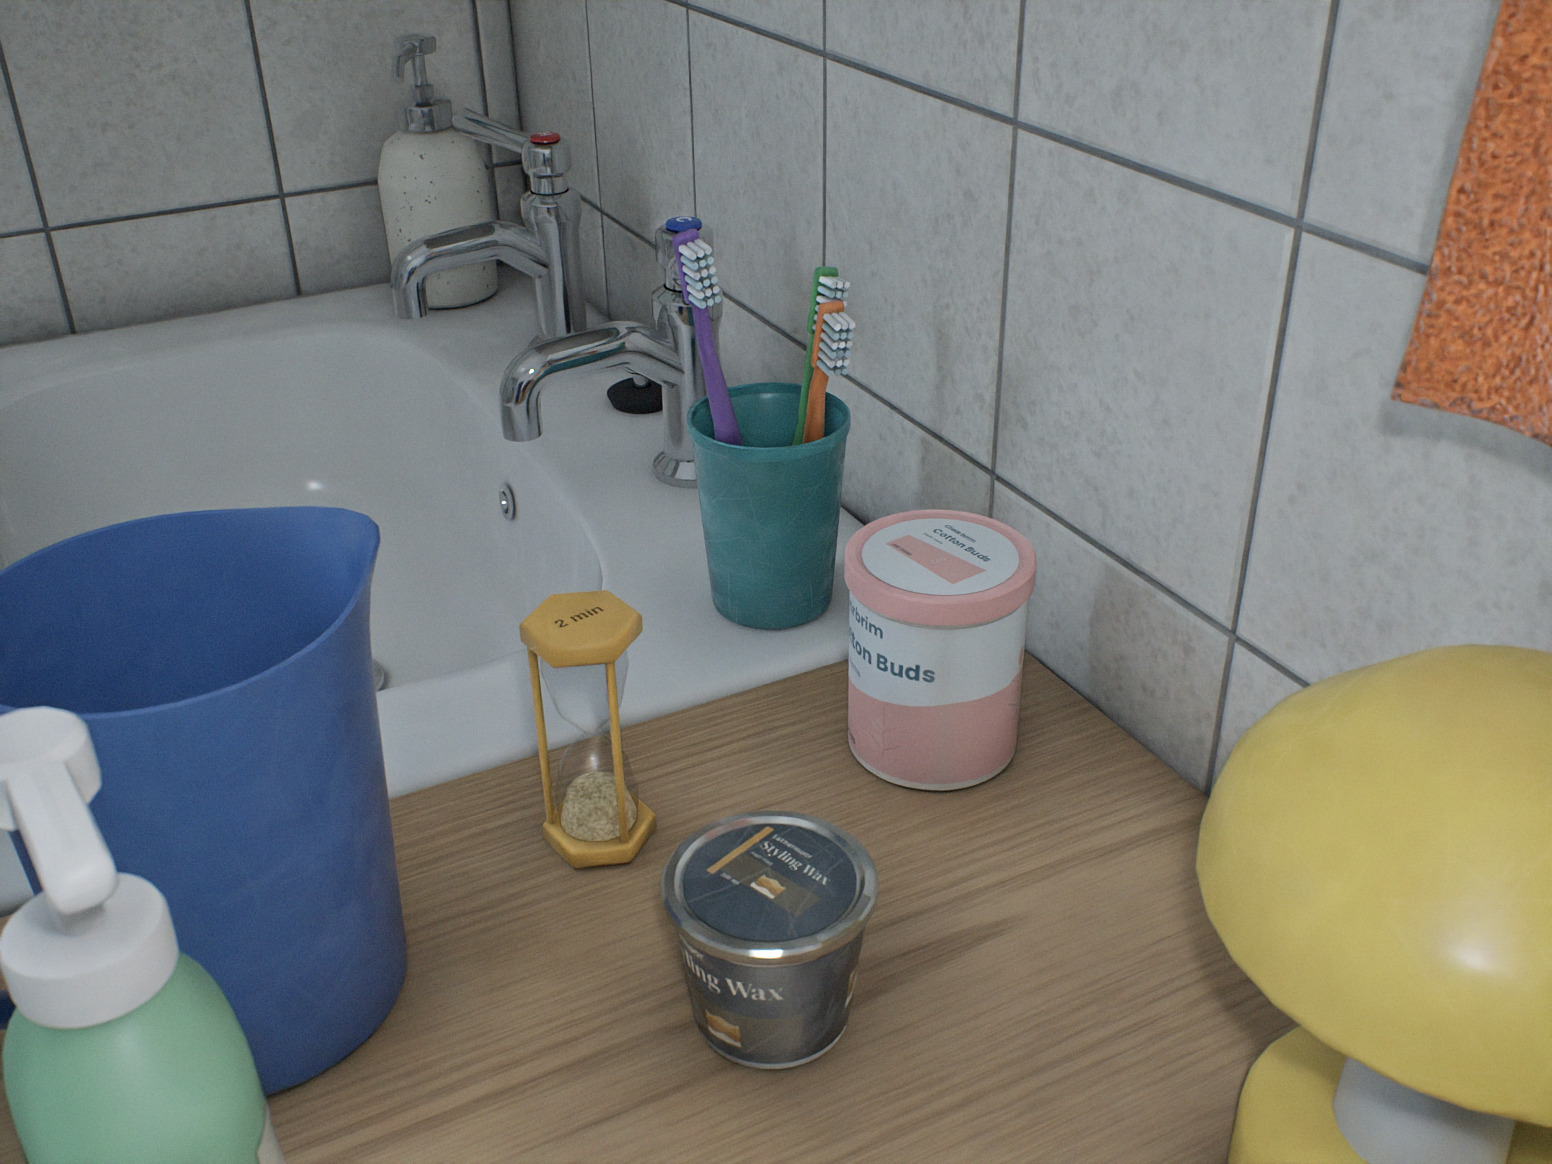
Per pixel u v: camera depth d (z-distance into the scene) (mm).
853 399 772
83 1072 297
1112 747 614
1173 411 555
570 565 824
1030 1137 450
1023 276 617
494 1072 473
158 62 994
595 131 1002
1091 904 535
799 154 759
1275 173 483
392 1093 467
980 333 655
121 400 991
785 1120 456
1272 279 496
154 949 301
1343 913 322
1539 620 436
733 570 679
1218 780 376
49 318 1032
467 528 990
